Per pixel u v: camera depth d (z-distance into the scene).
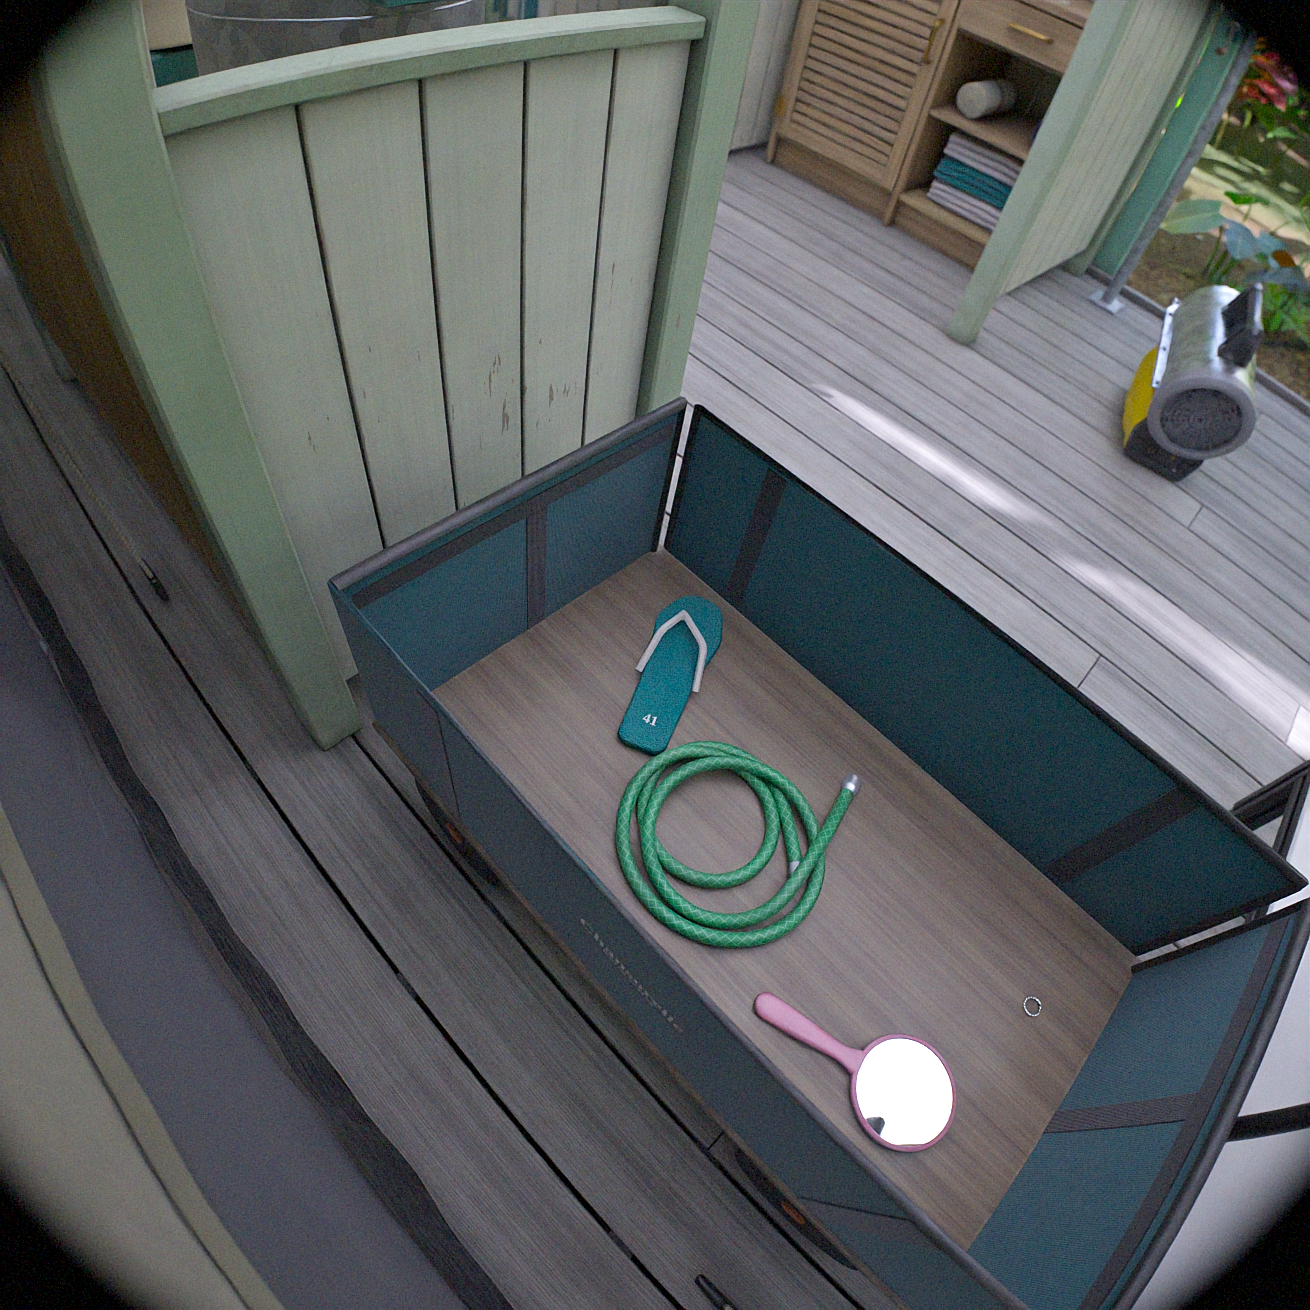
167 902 0.795
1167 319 1.799
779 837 0.870
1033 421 1.867
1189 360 1.616
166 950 0.661
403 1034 0.896
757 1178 0.796
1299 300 2.536
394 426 0.812
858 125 2.276
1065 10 1.669
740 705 0.969
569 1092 0.886
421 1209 0.749
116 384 0.859
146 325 0.523
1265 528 1.768
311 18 0.607
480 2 0.714
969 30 1.878
